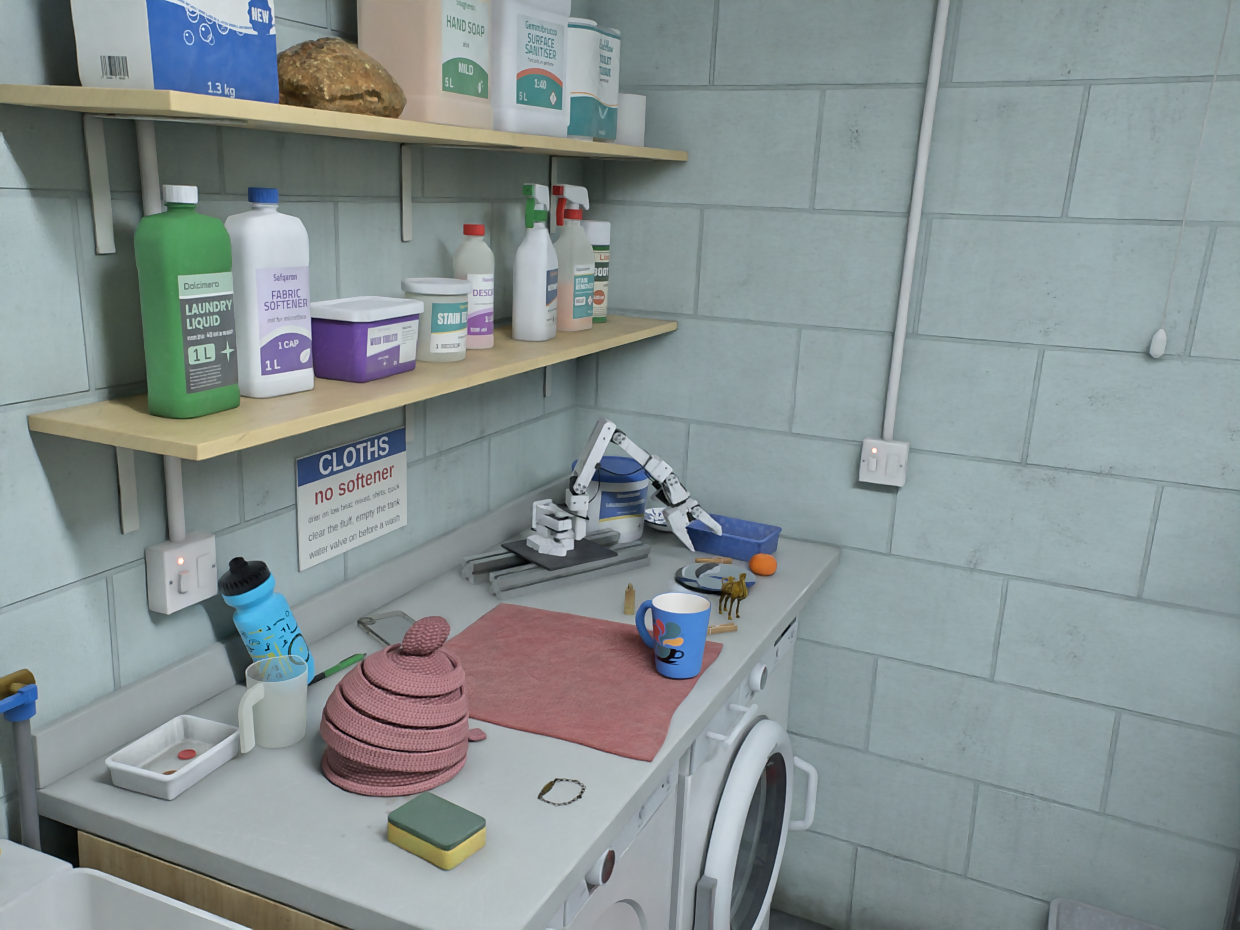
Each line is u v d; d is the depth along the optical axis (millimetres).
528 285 1907
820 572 2127
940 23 1957
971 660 2214
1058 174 1952
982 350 2070
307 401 1358
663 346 2346
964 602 2193
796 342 2218
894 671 2289
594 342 1955
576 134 1929
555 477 2439
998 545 2139
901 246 2090
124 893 1203
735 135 2178
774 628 1856
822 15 2060
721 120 2183
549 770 1375
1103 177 1924
